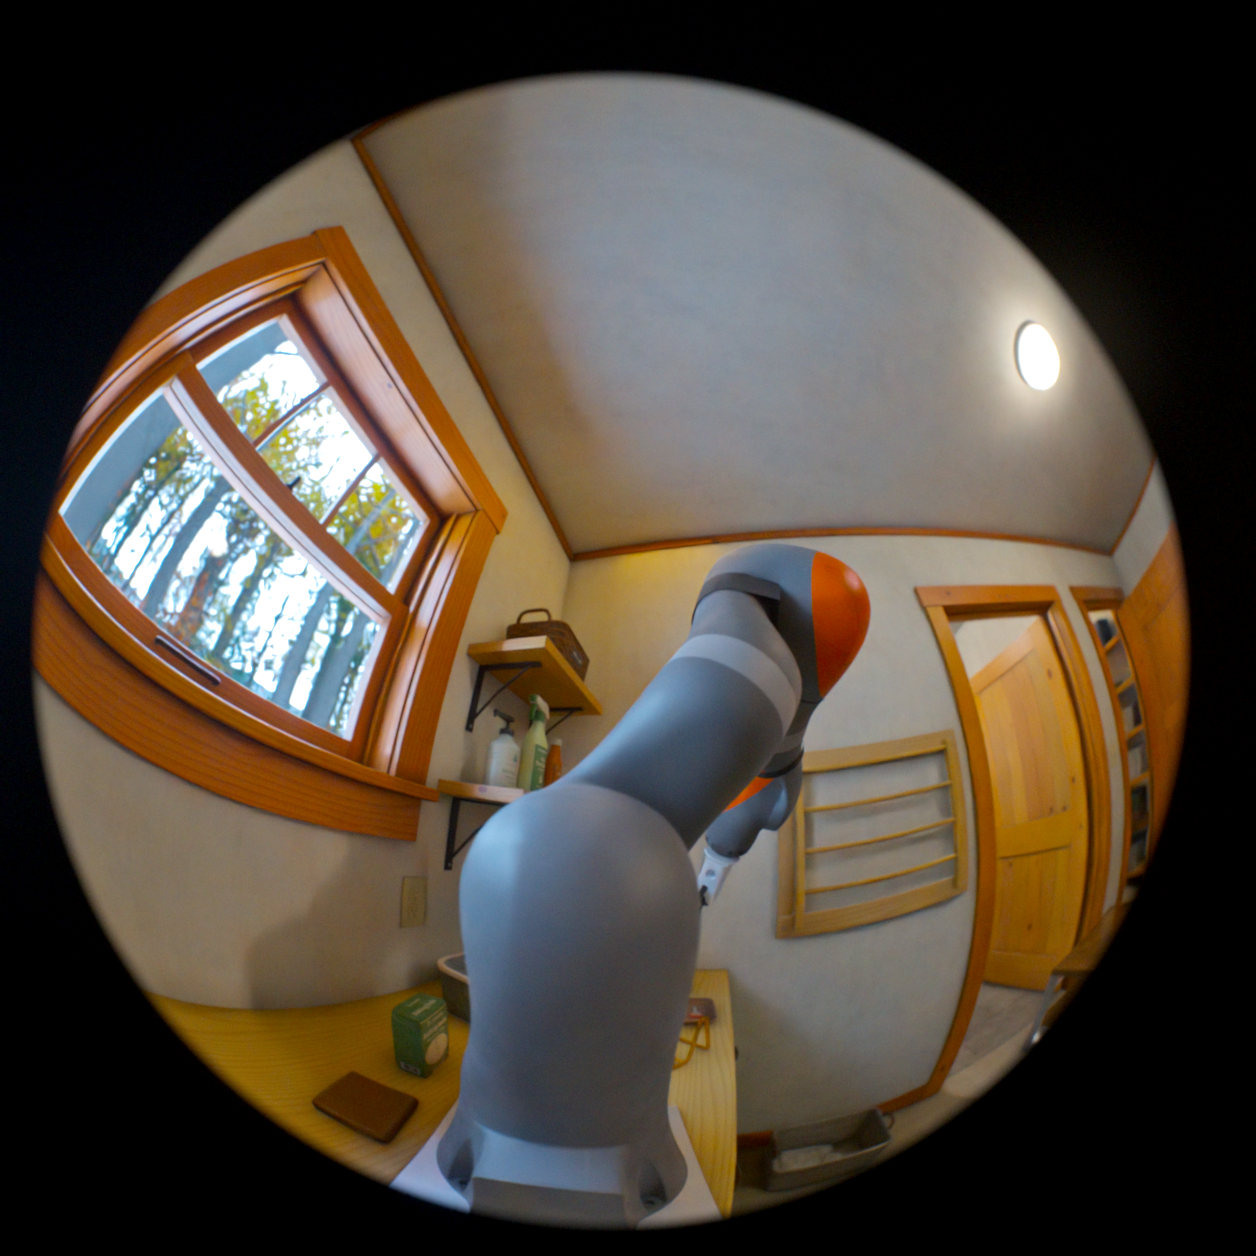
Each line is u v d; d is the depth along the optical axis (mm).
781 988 613
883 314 495
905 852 697
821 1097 288
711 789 272
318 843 372
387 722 605
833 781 885
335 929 337
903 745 839
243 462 302
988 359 401
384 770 552
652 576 1440
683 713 275
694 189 309
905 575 1120
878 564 1180
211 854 188
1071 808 471
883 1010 436
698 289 605
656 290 624
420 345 589
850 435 922
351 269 279
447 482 803
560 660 860
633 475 1225
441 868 632
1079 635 628
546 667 872
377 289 374
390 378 526
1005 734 1117
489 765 722
